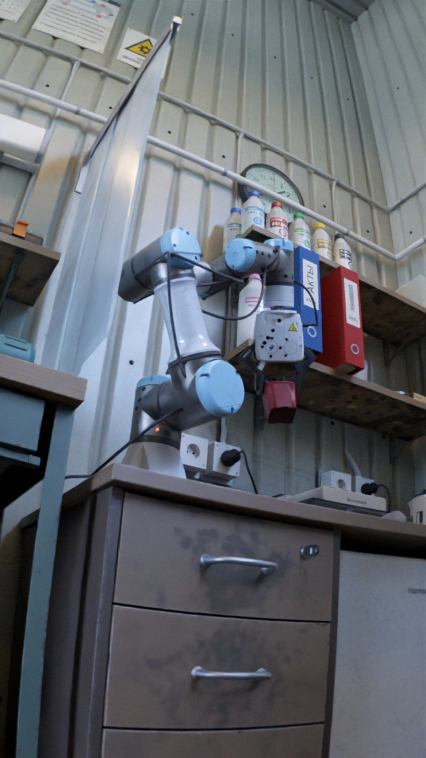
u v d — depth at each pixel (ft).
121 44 6.742
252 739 2.480
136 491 2.733
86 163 5.701
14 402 2.716
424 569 3.595
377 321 6.626
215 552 2.794
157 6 7.559
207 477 5.111
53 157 5.539
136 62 6.716
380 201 8.264
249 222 5.673
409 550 3.888
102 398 4.939
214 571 2.752
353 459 6.034
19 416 2.704
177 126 6.623
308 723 2.813
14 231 4.158
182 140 6.627
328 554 3.128
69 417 2.864
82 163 5.696
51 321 4.905
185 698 2.418
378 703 3.024
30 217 5.159
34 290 4.599
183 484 2.751
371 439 6.374
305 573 3.007
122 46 6.715
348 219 7.634
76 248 5.296
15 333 4.695
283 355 3.941
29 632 2.362
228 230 5.996
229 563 2.673
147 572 2.582
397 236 7.938
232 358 5.057
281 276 3.912
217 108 7.176
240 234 5.967
